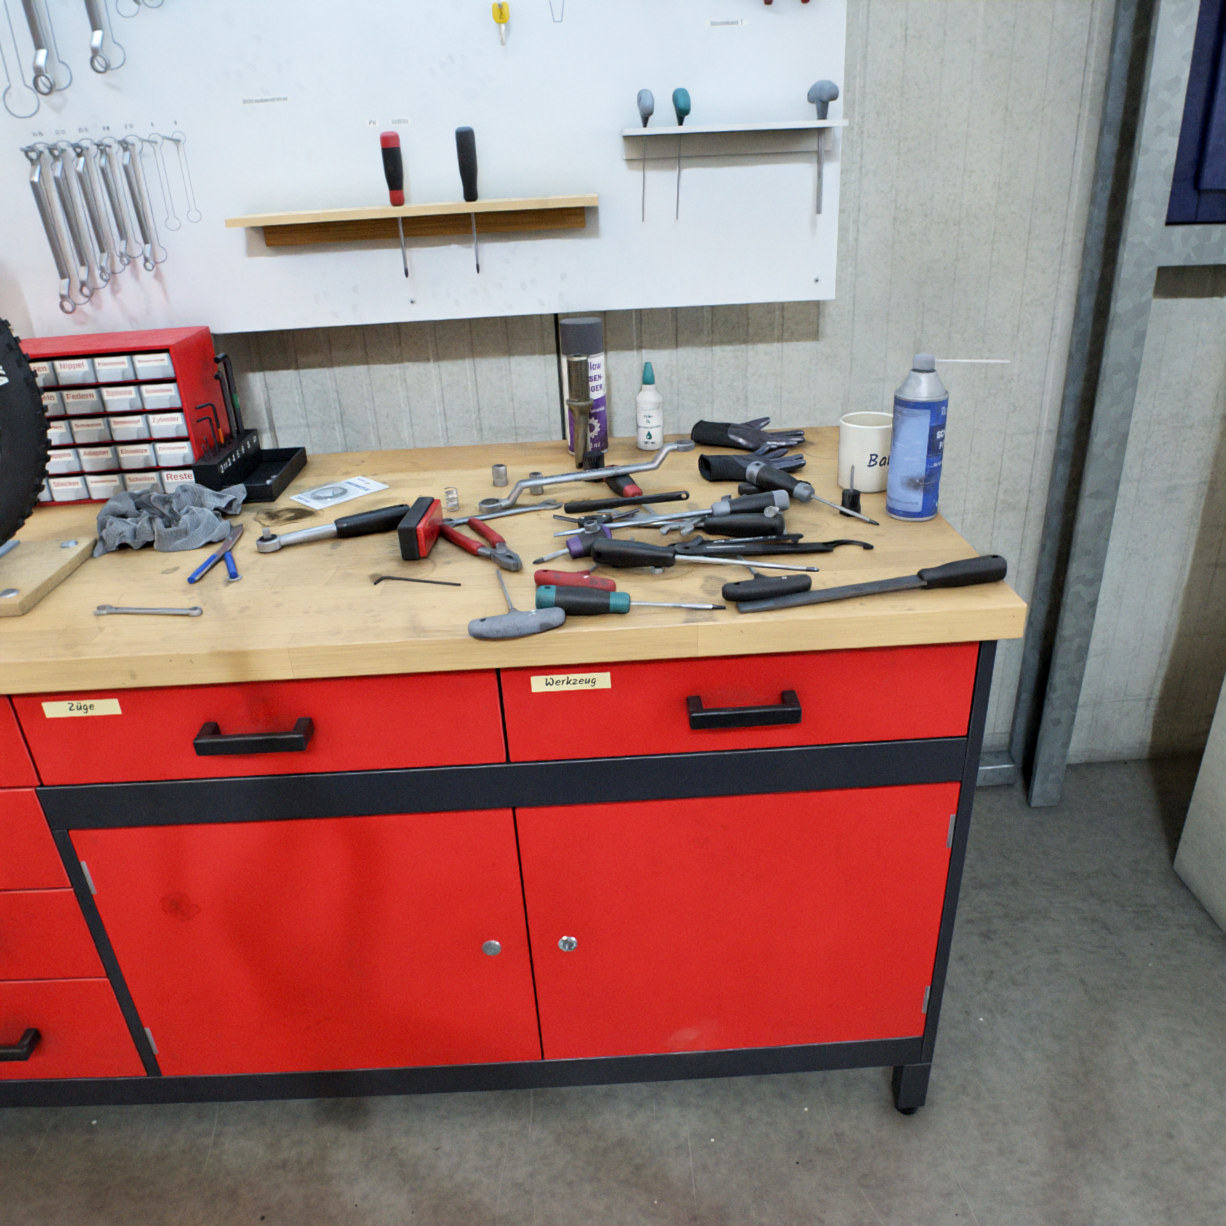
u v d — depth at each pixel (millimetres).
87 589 1137
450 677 1031
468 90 1360
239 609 1066
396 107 1367
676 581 1078
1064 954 1633
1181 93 1413
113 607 1076
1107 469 1674
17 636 1030
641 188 1425
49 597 1121
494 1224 1263
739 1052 1300
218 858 1128
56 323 1481
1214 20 1392
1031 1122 1355
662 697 1050
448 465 1512
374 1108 1430
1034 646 1984
